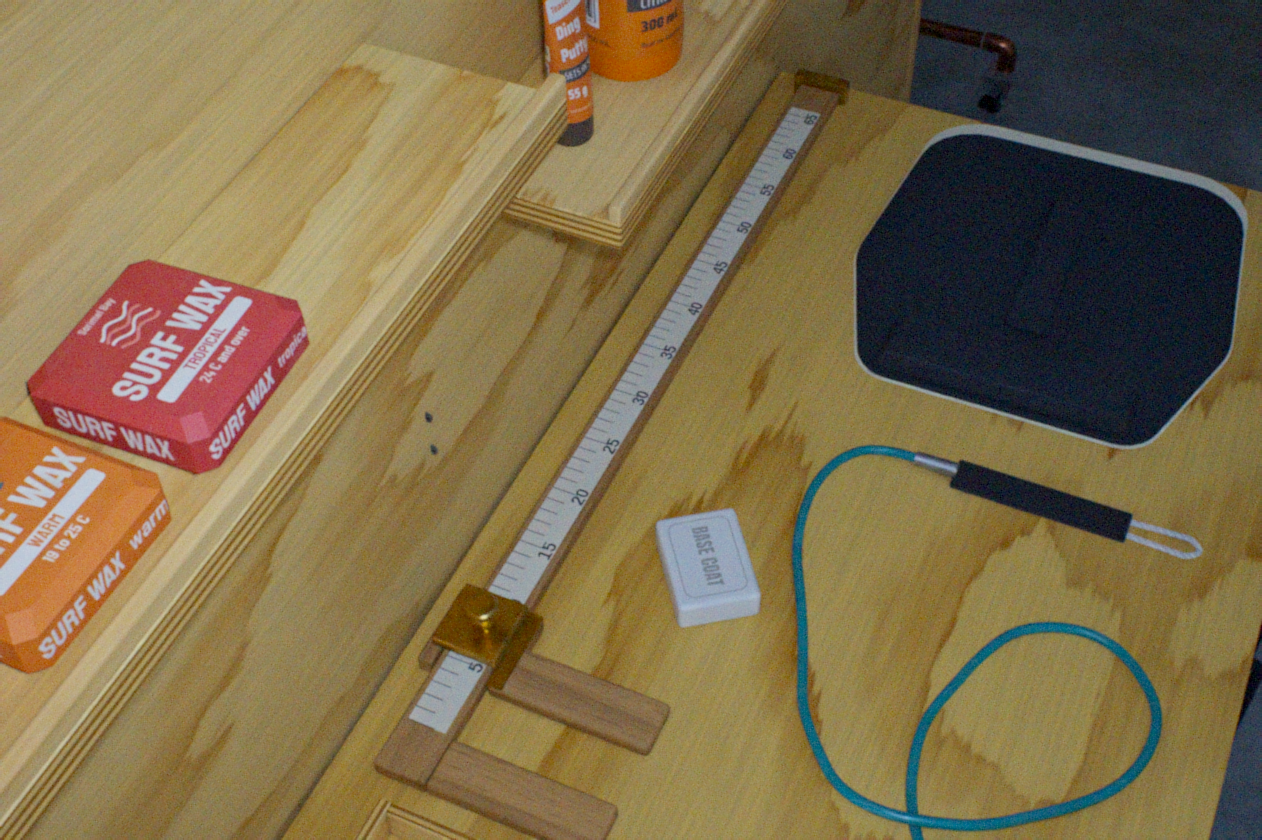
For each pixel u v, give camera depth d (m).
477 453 1.069
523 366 1.098
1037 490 1.113
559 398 1.184
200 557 0.565
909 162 1.359
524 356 1.094
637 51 0.924
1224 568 1.073
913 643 1.039
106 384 0.588
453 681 1.012
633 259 1.243
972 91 2.885
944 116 1.399
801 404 1.179
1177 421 1.160
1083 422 1.148
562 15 0.846
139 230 0.660
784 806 0.964
